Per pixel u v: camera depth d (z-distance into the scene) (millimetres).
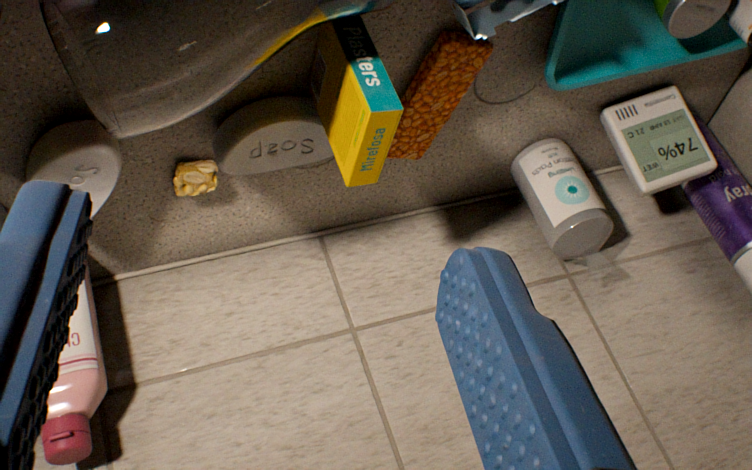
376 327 664
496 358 125
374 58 486
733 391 667
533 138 703
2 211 546
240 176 612
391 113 465
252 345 643
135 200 594
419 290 689
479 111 646
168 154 566
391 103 466
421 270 701
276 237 695
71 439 529
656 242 747
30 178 512
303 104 551
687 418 648
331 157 631
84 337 566
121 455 582
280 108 544
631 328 691
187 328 645
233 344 641
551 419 111
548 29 593
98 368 559
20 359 95
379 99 466
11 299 101
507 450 118
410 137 619
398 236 719
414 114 598
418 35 553
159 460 583
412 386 638
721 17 645
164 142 555
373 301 678
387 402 628
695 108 753
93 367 555
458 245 721
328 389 629
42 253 112
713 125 783
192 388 617
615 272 723
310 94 565
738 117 749
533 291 701
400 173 679
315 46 530
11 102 484
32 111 495
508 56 603
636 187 677
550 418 111
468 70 578
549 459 106
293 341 649
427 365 650
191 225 641
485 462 125
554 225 673
